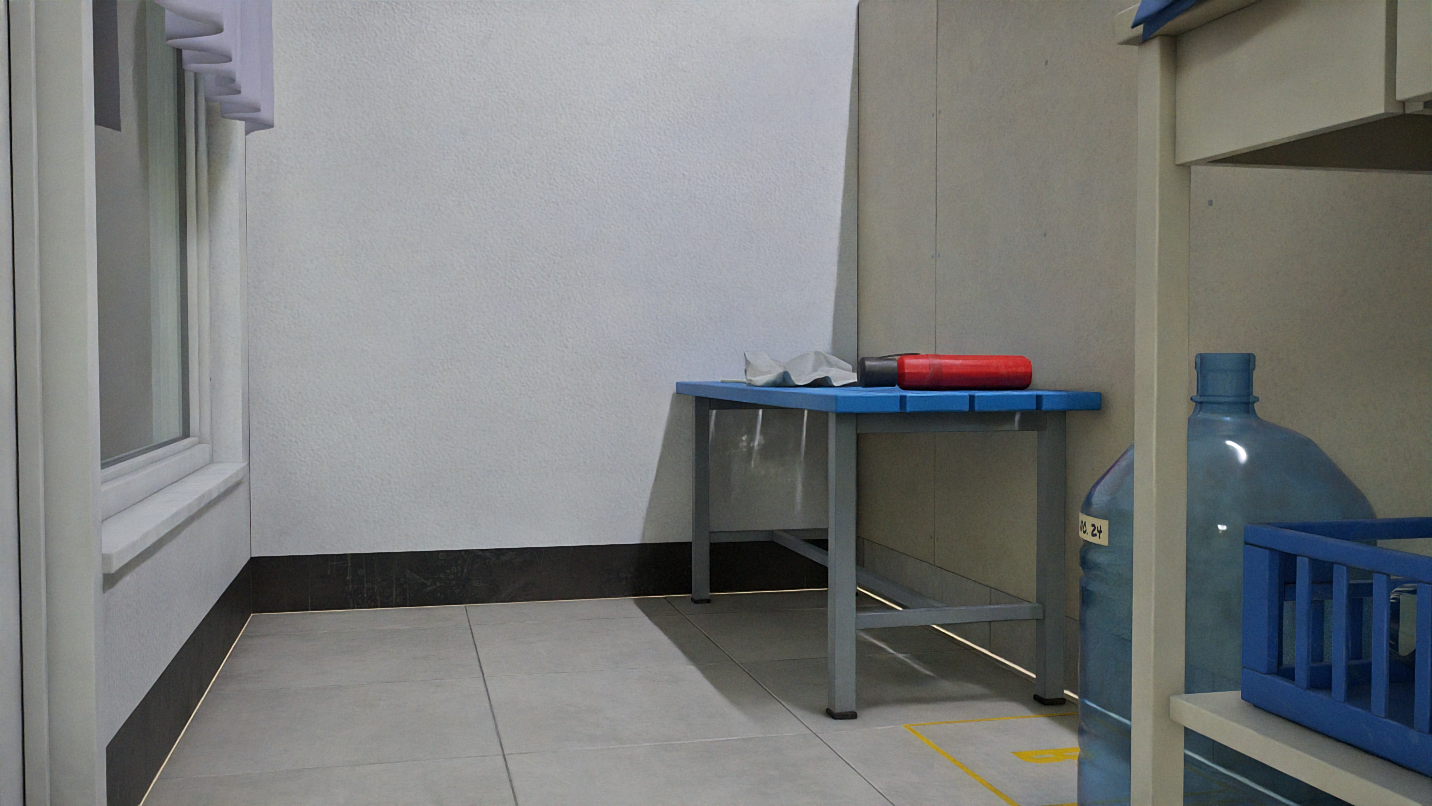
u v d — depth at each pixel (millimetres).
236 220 2330
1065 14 1871
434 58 2518
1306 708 917
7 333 1148
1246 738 928
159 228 2266
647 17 2610
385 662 2078
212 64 1796
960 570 2241
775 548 2710
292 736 1671
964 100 2207
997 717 1755
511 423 2575
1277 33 888
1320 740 898
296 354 2476
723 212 2660
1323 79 844
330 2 2470
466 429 2555
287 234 2465
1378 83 797
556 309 2587
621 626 2356
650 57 2615
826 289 2717
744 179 2668
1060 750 1602
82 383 1191
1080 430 1840
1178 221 1009
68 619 1195
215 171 2319
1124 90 1721
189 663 1753
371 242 2502
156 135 2294
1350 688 992
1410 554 825
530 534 2591
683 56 2630
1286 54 879
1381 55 794
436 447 2543
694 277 2650
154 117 2293
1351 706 875
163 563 1569
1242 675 987
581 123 2587
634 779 1497
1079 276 1839
